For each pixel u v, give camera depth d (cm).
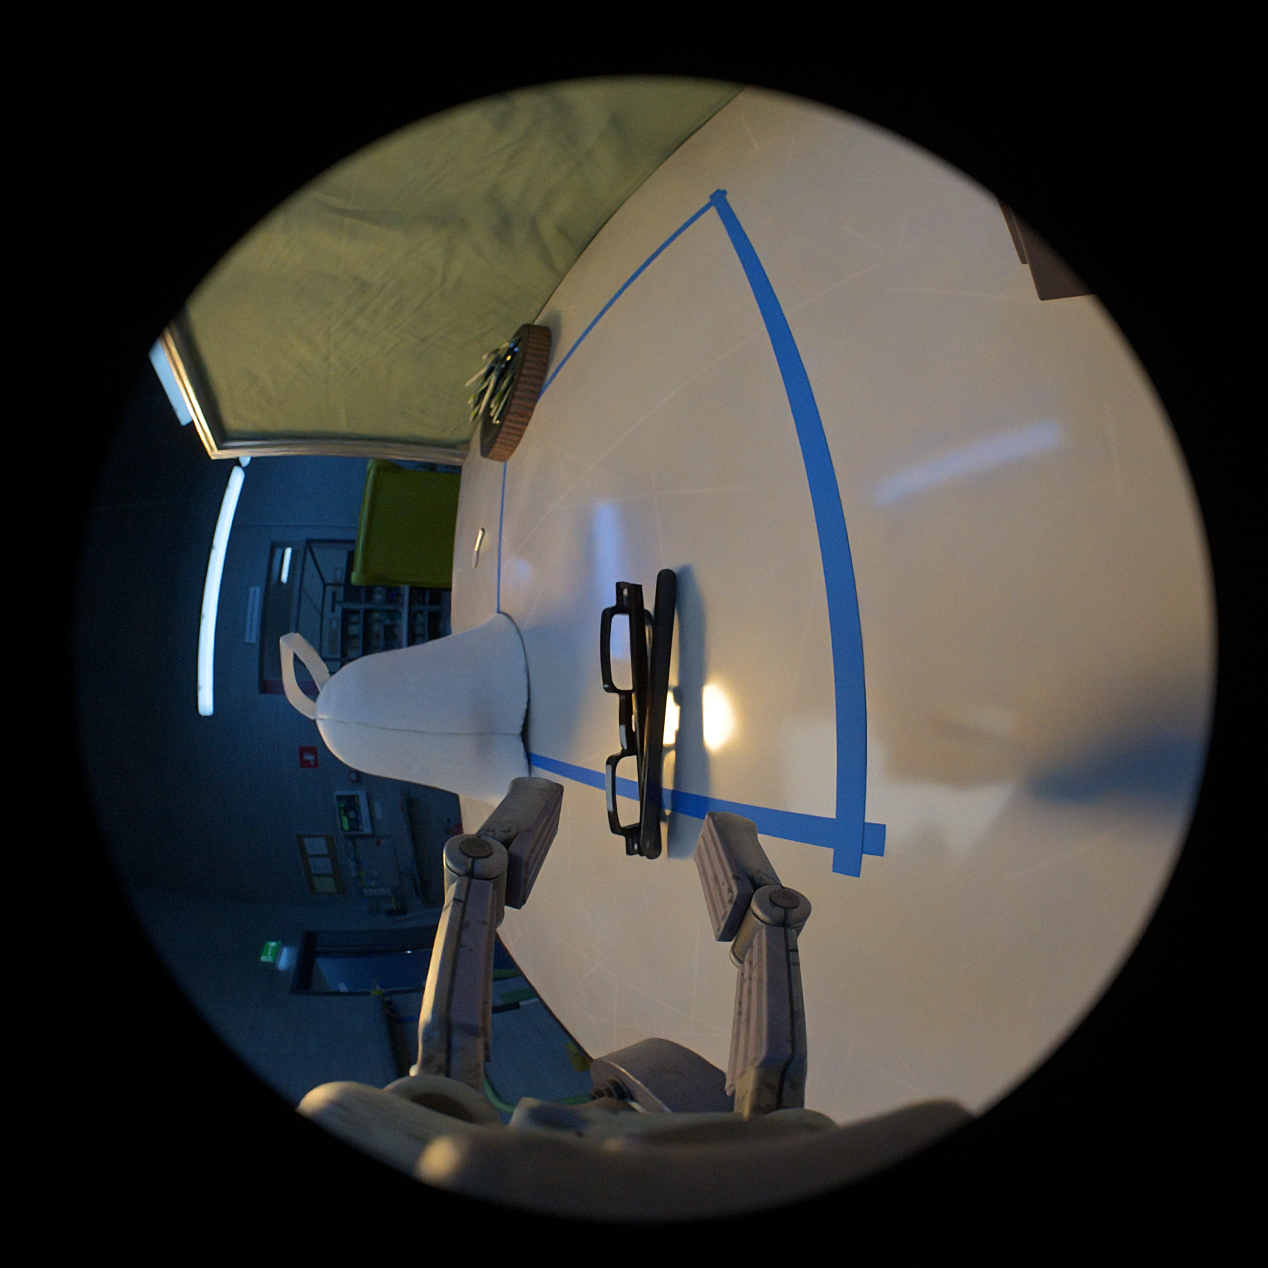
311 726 273.6
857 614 13.2
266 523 256.8
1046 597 7.6
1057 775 7.0
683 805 20.6
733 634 18.2
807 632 15.0
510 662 39.8
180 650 197.1
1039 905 6.4
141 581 165.6
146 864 129.0
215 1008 68.8
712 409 19.0
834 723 13.9
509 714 38.5
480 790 40.3
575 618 31.1
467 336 49.7
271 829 232.6
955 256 6.8
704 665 19.7
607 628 20.7
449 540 261.7
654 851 21.1
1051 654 7.5
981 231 5.4
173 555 191.8
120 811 122.2
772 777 16.1
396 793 308.7
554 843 35.0
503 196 25.0
